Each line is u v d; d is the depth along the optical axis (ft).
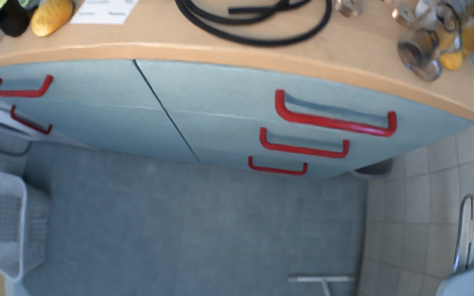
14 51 0.800
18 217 3.245
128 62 0.889
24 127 2.156
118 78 1.037
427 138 1.177
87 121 1.875
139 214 3.472
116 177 3.628
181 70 0.926
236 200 3.550
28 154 3.717
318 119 0.936
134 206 3.503
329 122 0.934
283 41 0.737
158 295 3.109
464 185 1.549
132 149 2.963
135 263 3.246
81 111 1.608
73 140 3.137
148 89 1.134
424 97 0.776
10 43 0.821
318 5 0.838
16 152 3.392
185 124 1.633
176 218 3.464
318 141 1.602
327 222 3.444
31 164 3.660
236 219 3.470
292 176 3.654
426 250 1.915
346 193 3.571
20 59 0.847
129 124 1.808
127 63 0.897
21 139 3.511
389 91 0.814
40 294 2.939
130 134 2.144
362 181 3.624
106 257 3.252
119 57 0.858
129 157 3.725
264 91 1.018
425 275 1.788
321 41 0.778
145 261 3.262
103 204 3.497
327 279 3.099
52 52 0.810
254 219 3.469
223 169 3.687
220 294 3.137
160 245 3.341
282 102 0.956
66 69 0.960
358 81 0.804
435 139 1.162
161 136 2.061
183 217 3.470
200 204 3.529
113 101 1.342
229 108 1.260
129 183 3.604
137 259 3.266
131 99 1.285
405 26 0.821
